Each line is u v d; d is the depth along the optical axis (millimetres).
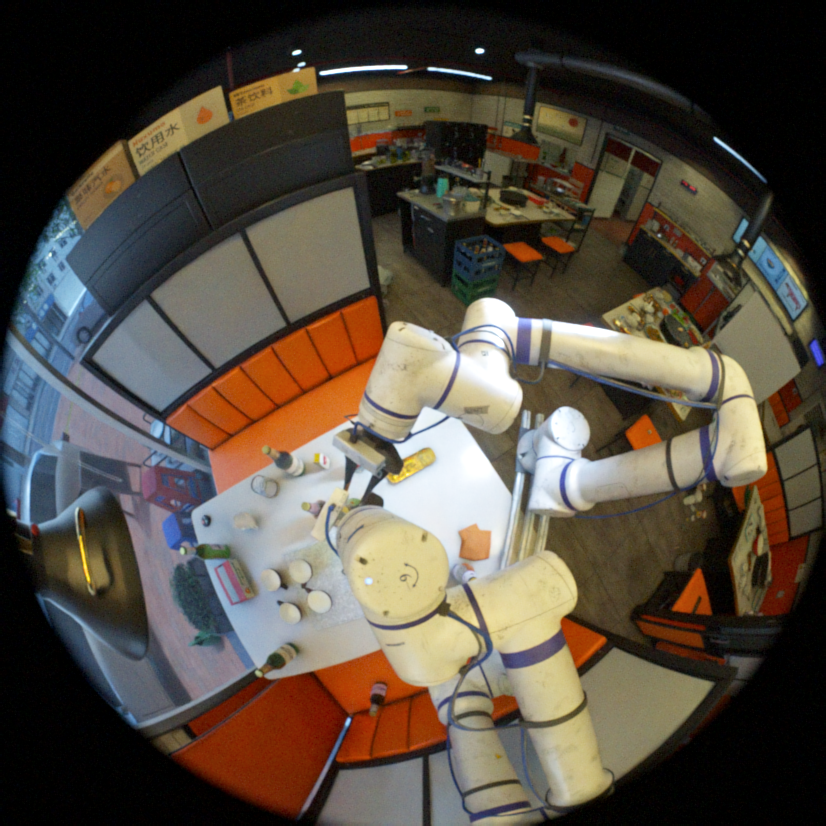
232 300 855
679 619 759
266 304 982
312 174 650
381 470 478
